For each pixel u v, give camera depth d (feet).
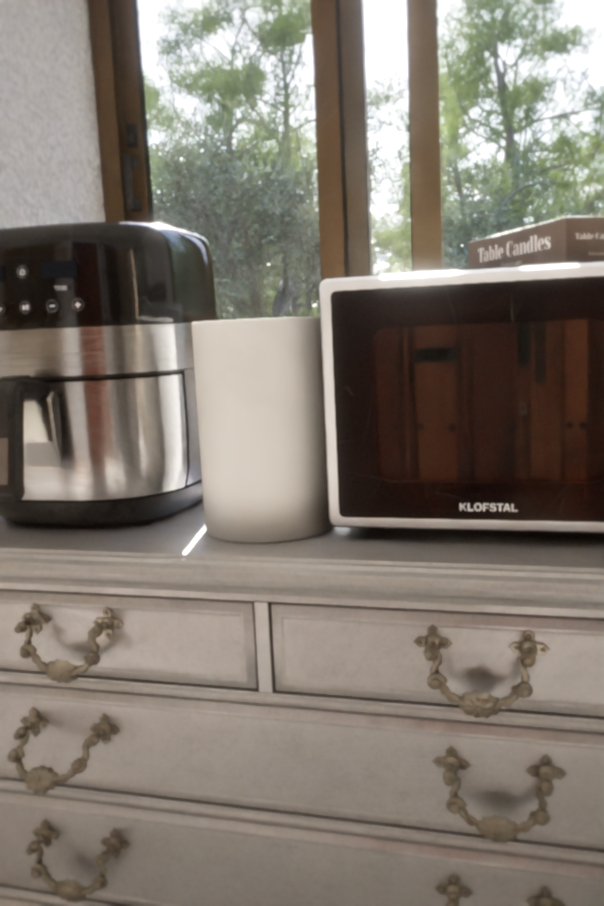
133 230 2.740
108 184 4.951
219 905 2.752
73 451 2.789
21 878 2.963
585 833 2.371
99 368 2.738
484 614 2.358
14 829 2.933
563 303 2.317
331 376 2.529
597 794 2.343
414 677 2.432
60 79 4.530
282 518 2.633
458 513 2.497
